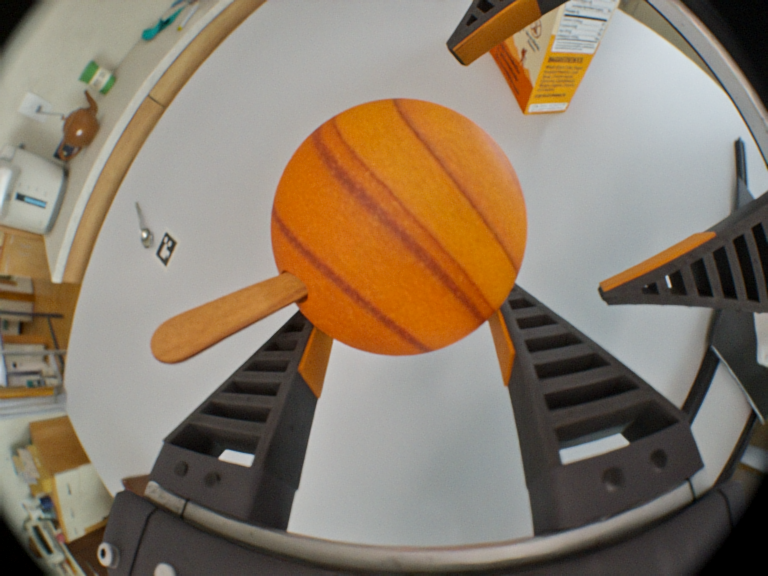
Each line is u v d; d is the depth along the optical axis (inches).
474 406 10.26
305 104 13.79
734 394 6.28
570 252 10.06
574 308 9.79
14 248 44.88
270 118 14.23
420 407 10.73
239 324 2.60
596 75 10.28
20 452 17.86
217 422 2.41
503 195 2.49
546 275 10.22
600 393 1.97
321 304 3.02
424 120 2.54
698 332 7.82
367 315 2.87
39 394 28.24
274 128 14.03
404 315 2.78
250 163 14.07
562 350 2.24
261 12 16.88
